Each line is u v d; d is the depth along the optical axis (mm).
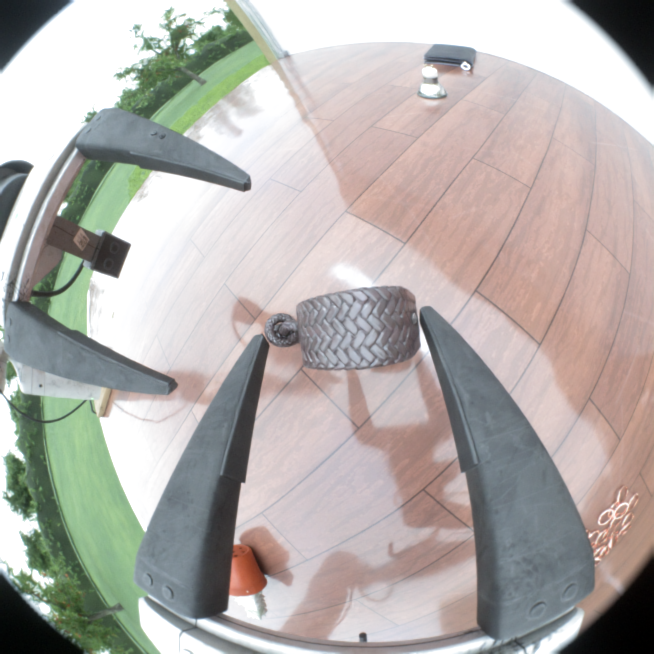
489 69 183
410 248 184
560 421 104
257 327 225
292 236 235
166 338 287
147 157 72
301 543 156
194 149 78
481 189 167
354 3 209
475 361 67
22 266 52
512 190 153
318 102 300
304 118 296
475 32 151
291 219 242
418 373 161
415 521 130
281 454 186
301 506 167
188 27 2620
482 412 53
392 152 213
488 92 178
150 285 345
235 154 343
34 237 55
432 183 188
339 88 294
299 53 488
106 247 159
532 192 144
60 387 255
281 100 356
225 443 69
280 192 261
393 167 208
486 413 53
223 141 391
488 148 169
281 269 230
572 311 116
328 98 293
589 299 109
